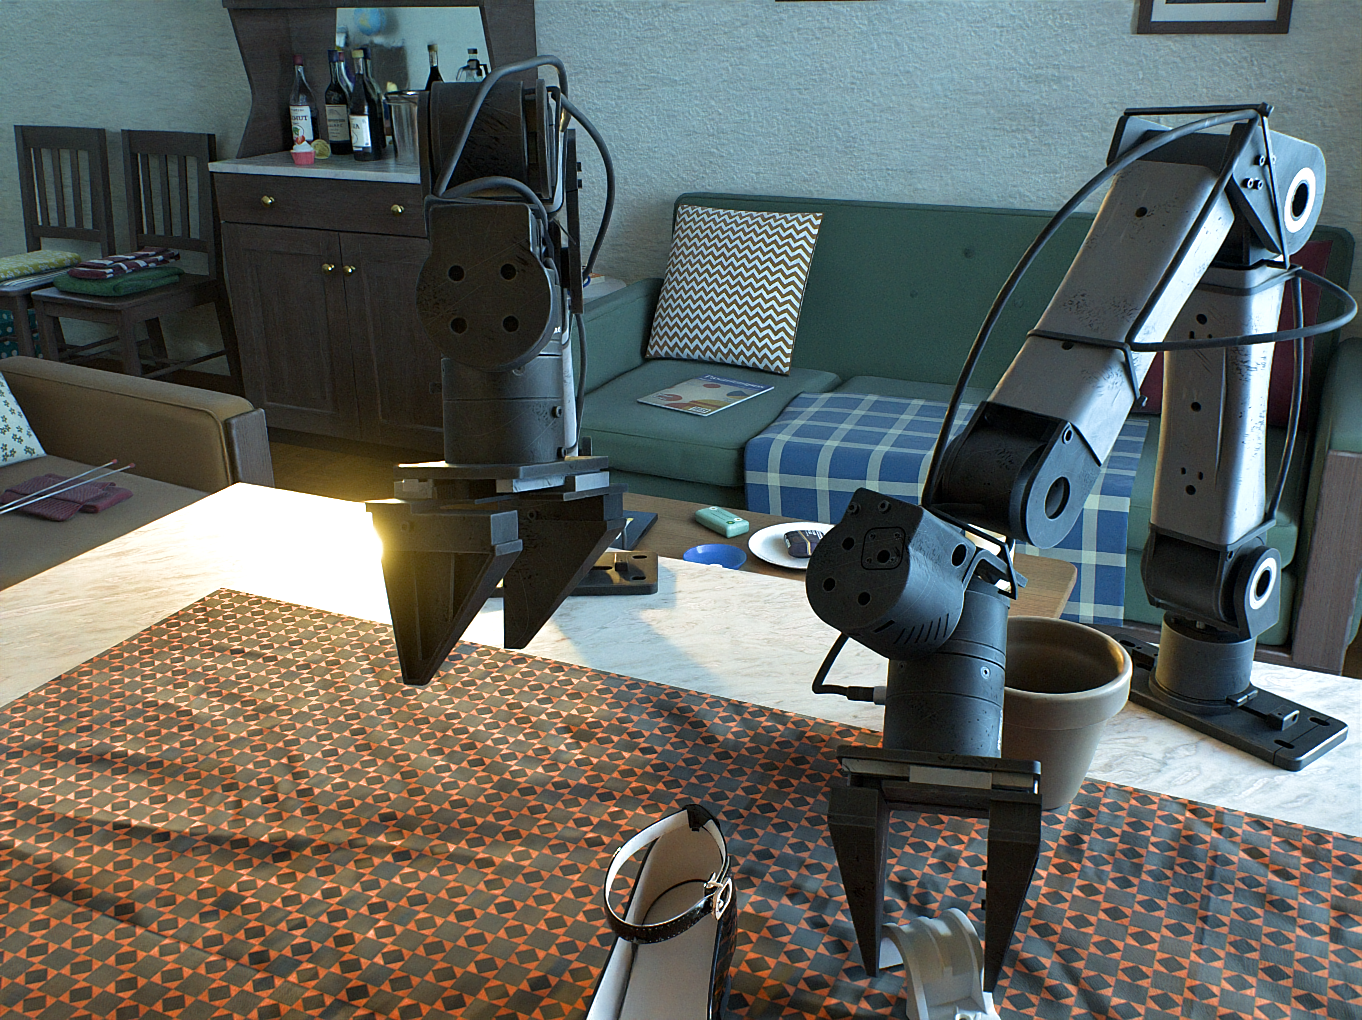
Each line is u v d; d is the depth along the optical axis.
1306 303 2.857
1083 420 0.709
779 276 3.324
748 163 3.628
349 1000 0.714
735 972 0.728
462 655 1.078
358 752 0.945
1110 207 0.762
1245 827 0.844
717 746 0.943
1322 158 0.794
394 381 3.916
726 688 1.022
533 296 0.585
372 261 3.805
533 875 0.811
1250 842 0.829
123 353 4.208
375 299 3.846
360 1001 0.713
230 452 2.679
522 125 0.652
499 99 0.650
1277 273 0.822
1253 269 0.802
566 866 0.818
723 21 3.523
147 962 0.745
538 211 0.662
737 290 3.349
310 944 0.756
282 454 4.177
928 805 0.709
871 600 0.647
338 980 0.728
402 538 0.633
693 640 1.098
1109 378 0.716
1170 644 0.961
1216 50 3.034
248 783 0.910
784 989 0.716
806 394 3.187
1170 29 3.041
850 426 2.929
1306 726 0.937
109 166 4.692
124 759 0.942
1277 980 0.716
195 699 1.019
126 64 4.496
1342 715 0.970
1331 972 0.721
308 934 0.764
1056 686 0.900
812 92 3.482
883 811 0.701
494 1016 0.701
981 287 3.263
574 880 0.805
